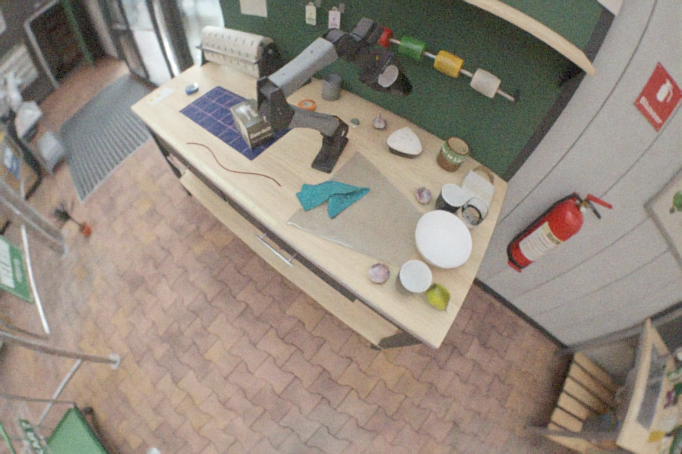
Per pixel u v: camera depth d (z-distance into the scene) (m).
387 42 0.742
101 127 2.411
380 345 1.182
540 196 0.863
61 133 2.449
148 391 1.169
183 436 1.052
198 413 1.148
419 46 0.673
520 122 0.703
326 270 0.723
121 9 1.726
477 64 0.673
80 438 0.724
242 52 1.053
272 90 0.541
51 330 1.223
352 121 1.001
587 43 0.350
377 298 0.680
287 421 1.174
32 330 1.167
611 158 0.516
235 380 1.280
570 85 0.482
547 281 1.100
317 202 0.813
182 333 1.394
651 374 0.406
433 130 0.997
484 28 0.564
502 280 1.373
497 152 0.852
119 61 3.468
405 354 1.384
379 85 0.721
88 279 1.497
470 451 1.017
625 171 0.486
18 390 0.799
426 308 0.665
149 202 1.867
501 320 1.462
